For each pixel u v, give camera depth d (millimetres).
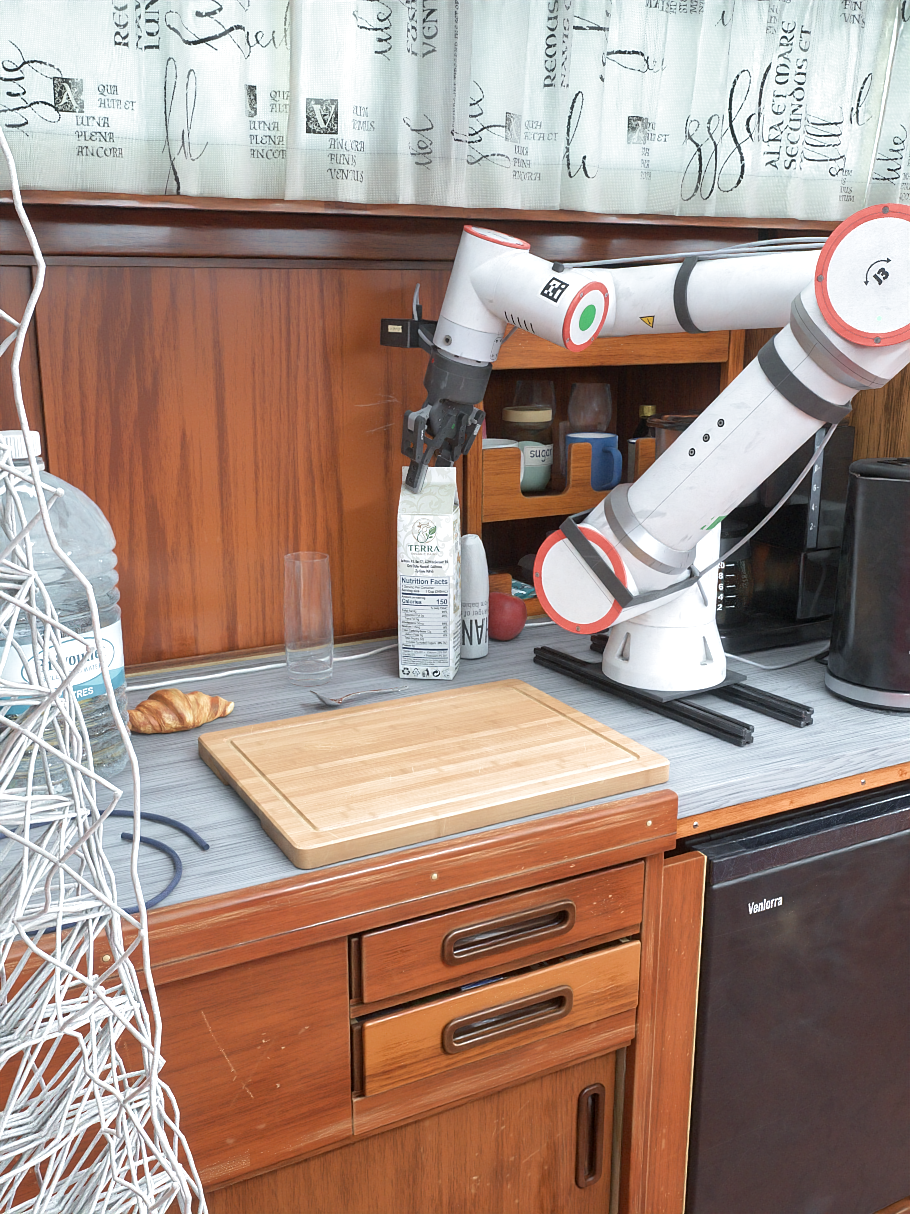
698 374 1887
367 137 1224
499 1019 1128
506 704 1325
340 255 1466
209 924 924
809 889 1277
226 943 935
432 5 1201
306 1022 1017
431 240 1518
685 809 1153
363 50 1196
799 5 1404
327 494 1558
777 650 1601
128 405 1411
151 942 905
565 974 1135
